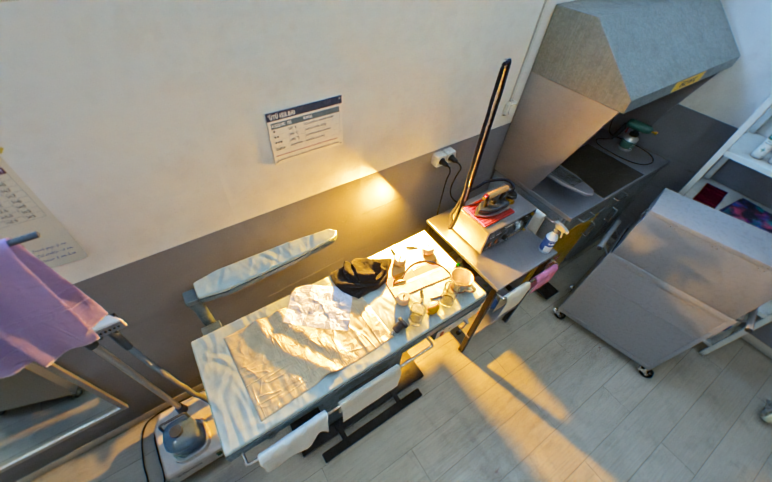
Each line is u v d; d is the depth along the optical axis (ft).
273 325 4.659
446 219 6.620
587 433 6.557
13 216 3.110
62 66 2.631
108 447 6.158
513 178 7.046
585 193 6.240
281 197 4.701
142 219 3.810
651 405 6.937
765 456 6.392
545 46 5.470
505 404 6.862
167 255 4.309
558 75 5.473
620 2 5.266
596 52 4.897
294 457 6.146
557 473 6.109
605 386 7.163
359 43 3.833
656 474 6.146
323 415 4.068
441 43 4.453
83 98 2.828
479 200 6.117
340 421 6.383
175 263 4.459
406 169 5.800
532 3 4.861
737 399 7.070
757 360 7.653
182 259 4.479
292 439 3.910
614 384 7.196
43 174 3.026
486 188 7.889
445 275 5.305
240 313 5.931
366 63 4.048
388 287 5.139
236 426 3.833
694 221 5.408
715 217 5.487
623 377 7.302
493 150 6.941
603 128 8.474
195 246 4.454
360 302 4.949
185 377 6.305
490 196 5.554
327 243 4.942
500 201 5.877
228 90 3.405
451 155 5.977
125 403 5.814
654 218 5.584
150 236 4.003
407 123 5.085
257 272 4.471
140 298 4.526
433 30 4.254
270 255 4.667
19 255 2.635
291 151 4.271
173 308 4.976
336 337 4.573
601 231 8.986
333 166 4.846
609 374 7.335
